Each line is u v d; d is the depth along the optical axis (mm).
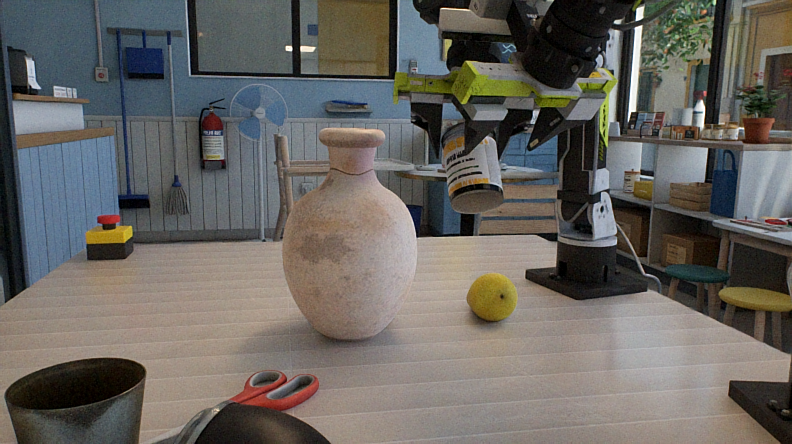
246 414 388
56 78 4539
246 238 4989
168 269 1129
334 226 710
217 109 4786
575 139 982
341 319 738
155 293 980
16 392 422
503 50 5132
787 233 2730
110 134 3565
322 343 774
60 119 2825
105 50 4569
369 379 671
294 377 646
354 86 4957
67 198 2808
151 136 4723
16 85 2362
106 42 4562
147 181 4773
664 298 982
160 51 4559
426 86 746
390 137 5078
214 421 382
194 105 4749
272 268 1143
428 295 983
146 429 563
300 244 726
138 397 423
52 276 1076
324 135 740
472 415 593
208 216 4903
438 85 746
